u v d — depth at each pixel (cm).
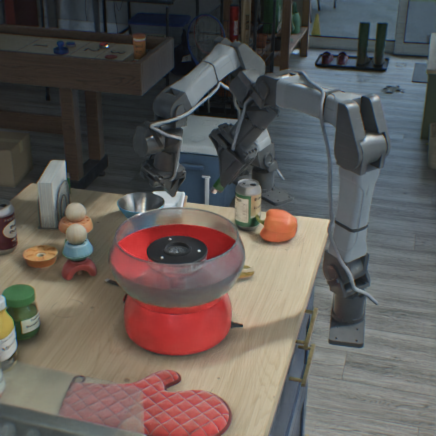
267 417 140.1
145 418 135.5
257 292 176.9
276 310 170.5
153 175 194.9
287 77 161.6
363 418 277.7
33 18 765.0
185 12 734.4
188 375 150.4
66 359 154.7
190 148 396.5
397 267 371.2
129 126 539.1
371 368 302.8
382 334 322.8
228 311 158.9
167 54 419.3
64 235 200.6
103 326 164.7
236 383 148.4
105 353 156.4
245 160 173.1
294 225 195.6
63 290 177.2
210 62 193.8
